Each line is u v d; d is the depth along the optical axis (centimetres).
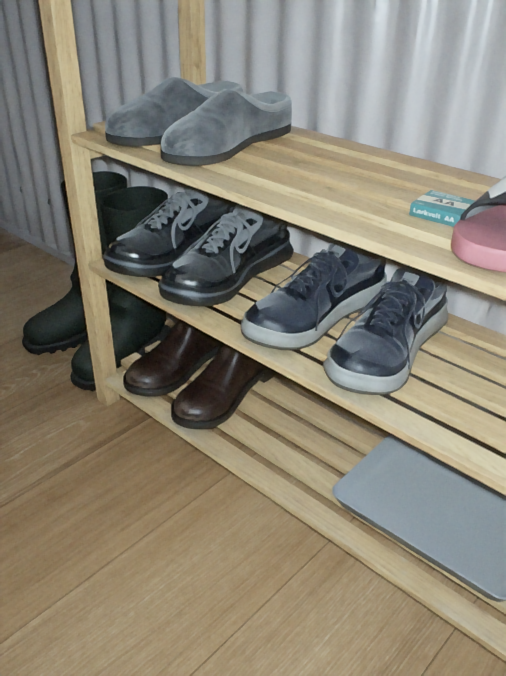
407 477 109.0
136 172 150.5
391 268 112.2
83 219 112.3
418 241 71.8
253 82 115.5
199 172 89.9
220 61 119.0
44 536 106.5
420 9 90.4
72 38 98.1
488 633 85.7
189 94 103.0
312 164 93.6
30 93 170.1
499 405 84.5
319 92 106.9
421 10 90.4
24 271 184.7
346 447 125.6
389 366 84.4
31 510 111.1
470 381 88.8
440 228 75.0
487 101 90.0
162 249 112.1
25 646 90.5
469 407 84.1
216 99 95.8
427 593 90.7
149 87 135.4
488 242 65.7
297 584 99.7
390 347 86.1
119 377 131.6
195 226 117.9
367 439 117.2
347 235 73.7
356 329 89.6
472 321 105.9
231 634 92.5
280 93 106.1
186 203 115.4
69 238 186.6
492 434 79.7
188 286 100.7
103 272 114.3
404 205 82.1
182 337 129.5
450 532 99.4
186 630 92.9
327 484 107.8
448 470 109.9
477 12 85.8
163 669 88.1
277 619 94.6
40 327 147.2
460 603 89.4
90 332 126.4
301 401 126.1
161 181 146.3
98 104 151.8
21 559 102.7
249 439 116.7
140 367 125.6
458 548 96.9
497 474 74.0
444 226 75.5
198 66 118.1
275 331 91.2
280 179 88.0
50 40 97.3
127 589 98.4
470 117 92.9
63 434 127.4
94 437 126.8
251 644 91.3
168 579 100.0
